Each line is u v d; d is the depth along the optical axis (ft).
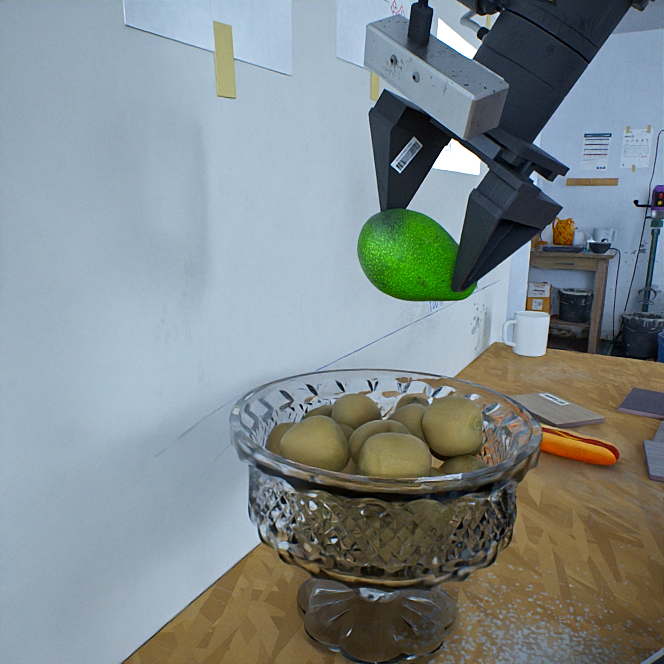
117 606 1.494
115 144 1.320
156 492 1.569
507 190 1.116
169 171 1.474
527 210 1.172
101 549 1.425
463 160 3.631
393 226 1.366
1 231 1.114
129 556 1.510
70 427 1.303
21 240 1.151
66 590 1.348
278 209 1.918
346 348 2.490
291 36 1.860
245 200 1.759
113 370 1.391
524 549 2.041
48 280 1.213
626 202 16.062
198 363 1.657
